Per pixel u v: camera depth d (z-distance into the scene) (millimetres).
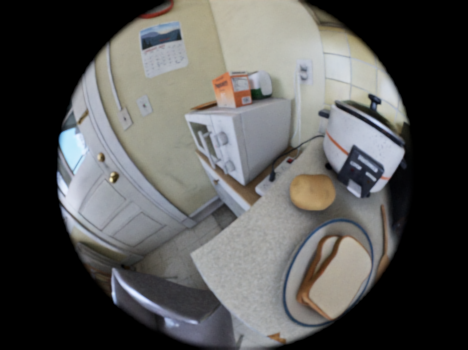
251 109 231
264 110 262
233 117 211
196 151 672
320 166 214
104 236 291
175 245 868
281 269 95
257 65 371
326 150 192
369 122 60
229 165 330
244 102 271
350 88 136
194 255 129
